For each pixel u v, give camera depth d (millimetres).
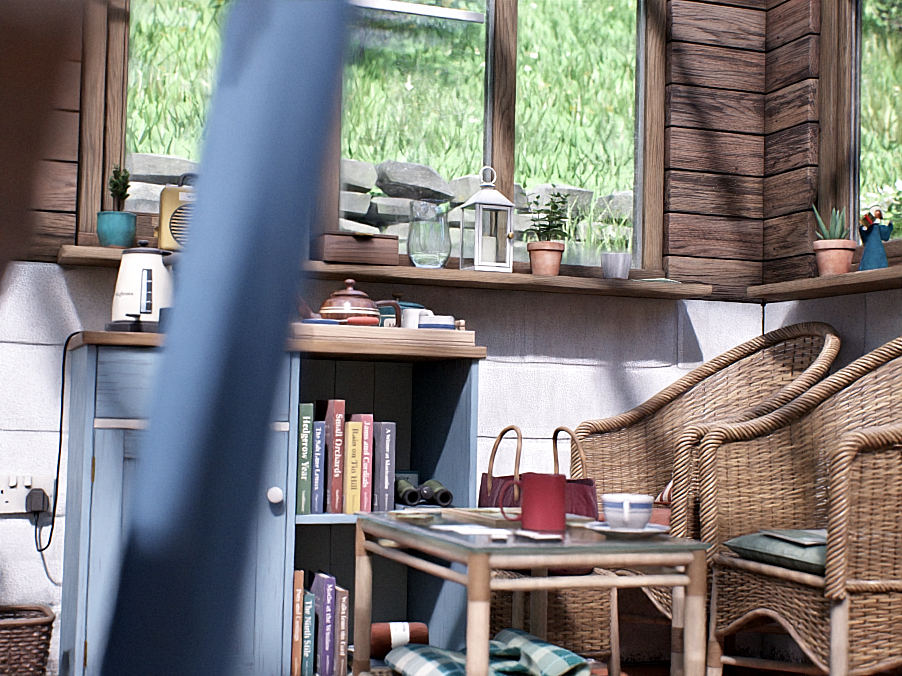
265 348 452
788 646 3486
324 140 463
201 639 444
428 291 3315
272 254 454
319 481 2794
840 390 2906
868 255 3074
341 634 2784
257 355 452
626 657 3459
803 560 2452
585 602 2870
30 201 454
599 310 3478
